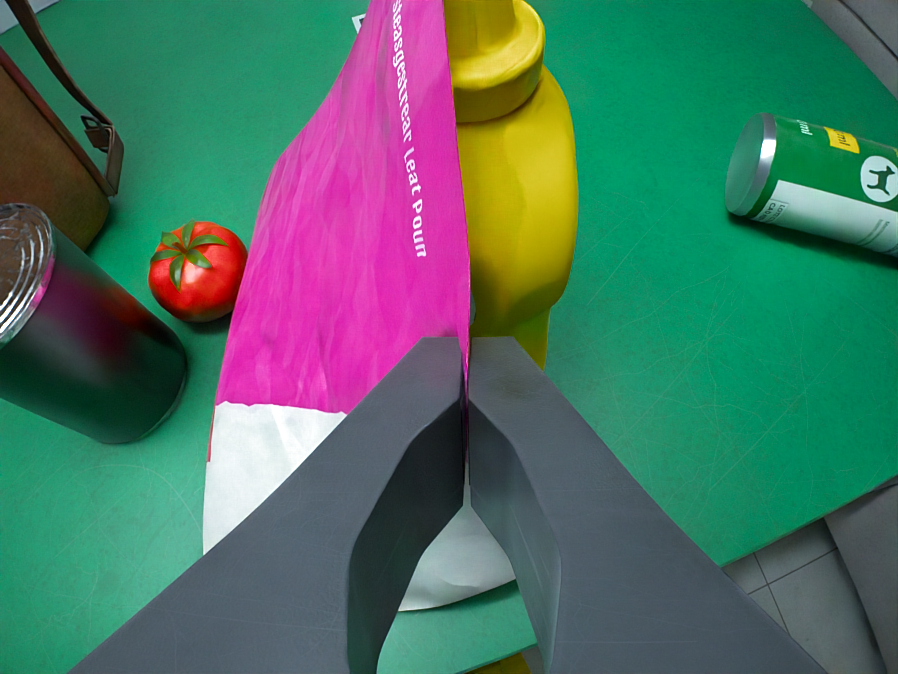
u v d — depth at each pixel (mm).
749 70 348
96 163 357
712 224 294
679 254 287
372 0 139
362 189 148
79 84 404
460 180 92
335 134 177
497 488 82
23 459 264
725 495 232
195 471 255
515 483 74
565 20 382
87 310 198
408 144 114
